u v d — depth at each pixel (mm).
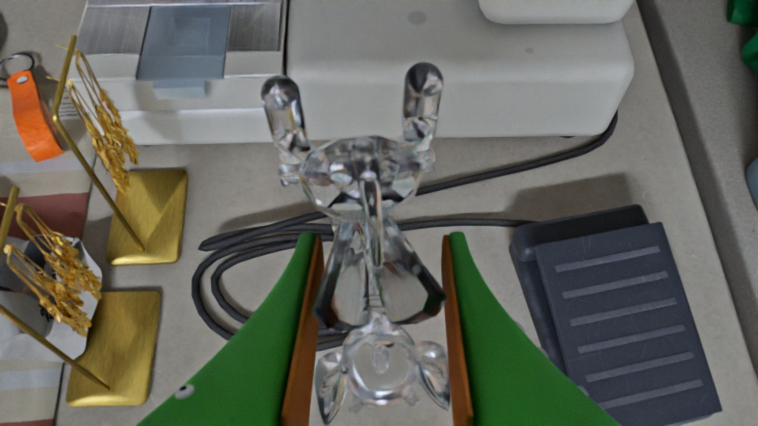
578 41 404
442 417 368
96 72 382
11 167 440
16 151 449
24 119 426
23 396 365
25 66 490
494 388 96
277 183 443
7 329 343
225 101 403
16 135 455
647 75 501
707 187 494
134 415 364
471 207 438
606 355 354
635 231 376
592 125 440
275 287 118
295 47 397
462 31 406
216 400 93
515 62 395
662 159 461
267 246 415
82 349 376
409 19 410
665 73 558
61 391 369
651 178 453
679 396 350
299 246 131
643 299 364
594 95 413
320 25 405
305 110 414
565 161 458
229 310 392
